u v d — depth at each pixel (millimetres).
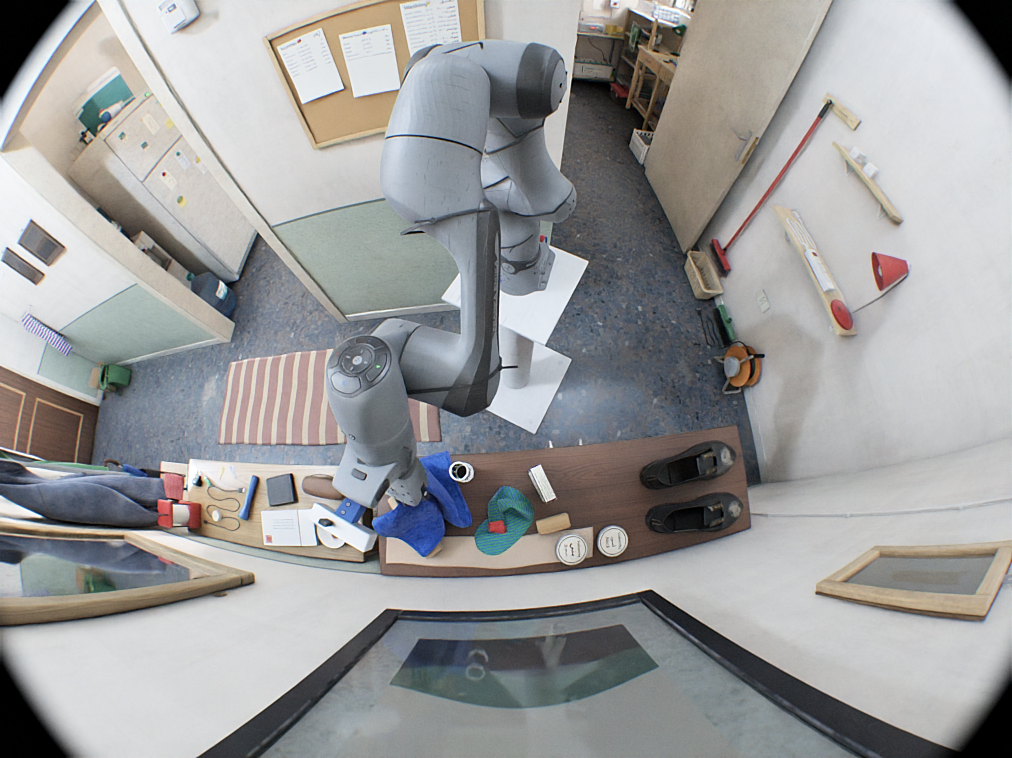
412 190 266
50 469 345
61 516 273
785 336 1356
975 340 327
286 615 351
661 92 2802
